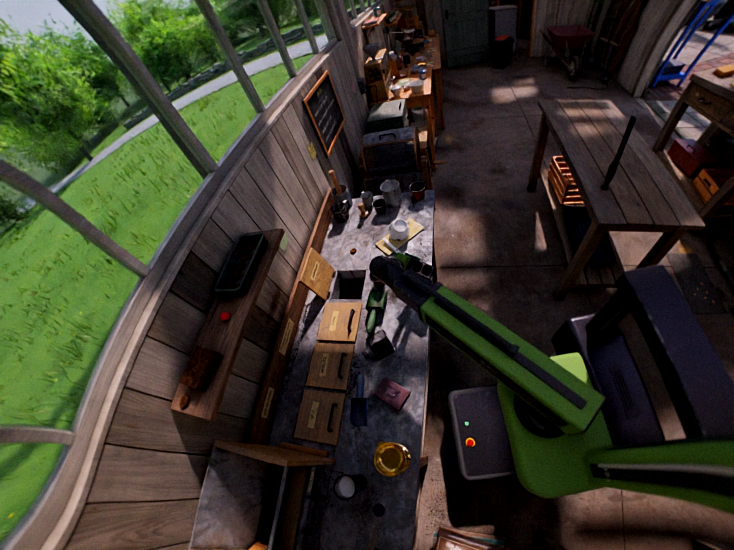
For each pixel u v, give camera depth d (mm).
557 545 1009
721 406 339
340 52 1706
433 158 2783
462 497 1431
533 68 3830
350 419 946
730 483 215
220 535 639
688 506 1067
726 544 973
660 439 516
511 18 3744
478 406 1416
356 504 832
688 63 3074
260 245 853
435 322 685
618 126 1452
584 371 655
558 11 3273
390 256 1318
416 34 3619
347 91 1868
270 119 1084
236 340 721
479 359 634
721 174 1628
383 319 1155
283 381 1126
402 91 2335
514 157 2727
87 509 421
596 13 3207
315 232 1403
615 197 1189
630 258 1850
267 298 1096
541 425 582
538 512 1291
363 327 1160
